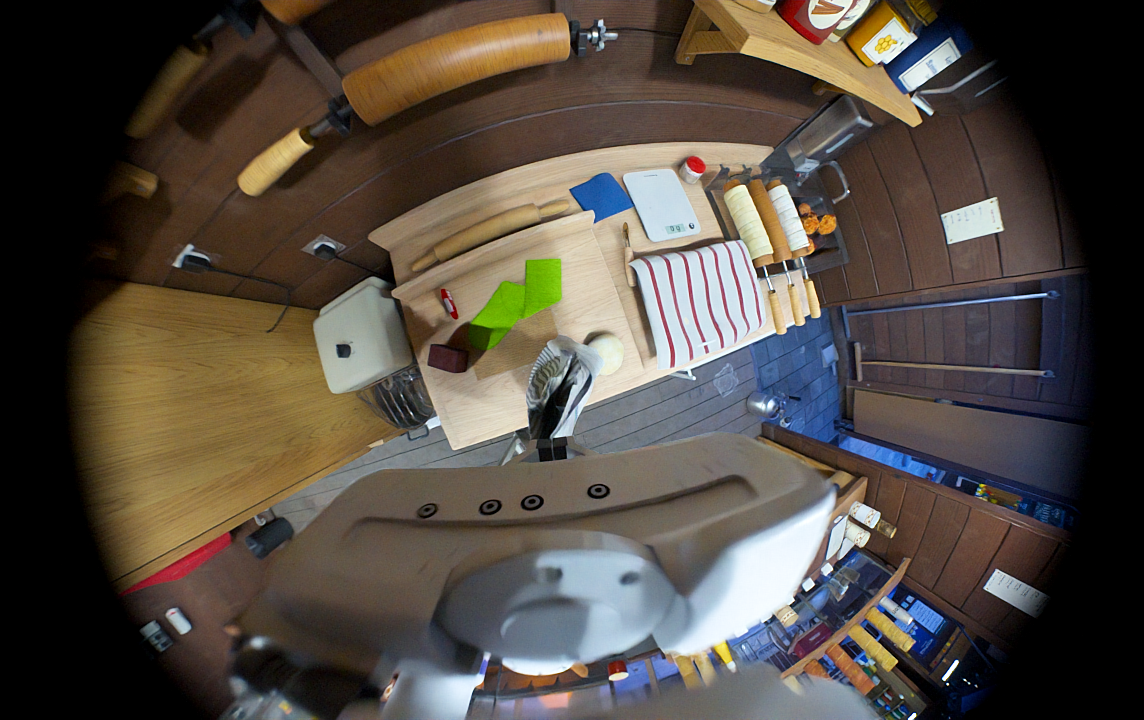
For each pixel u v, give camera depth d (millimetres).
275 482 280
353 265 454
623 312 522
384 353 478
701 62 216
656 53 202
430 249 482
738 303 507
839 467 918
